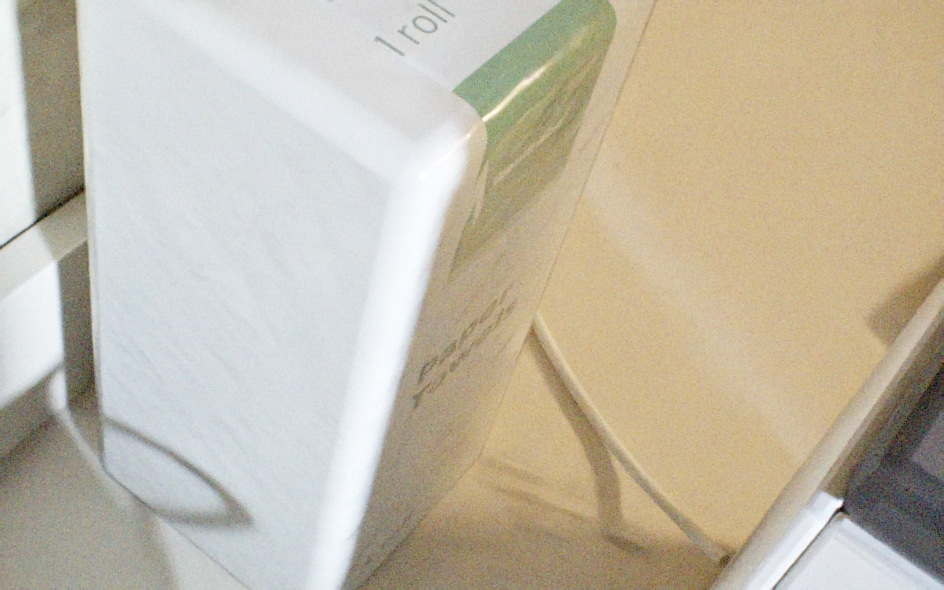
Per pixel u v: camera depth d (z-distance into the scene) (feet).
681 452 2.066
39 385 1.827
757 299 2.271
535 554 1.921
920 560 0.819
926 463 0.802
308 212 1.189
